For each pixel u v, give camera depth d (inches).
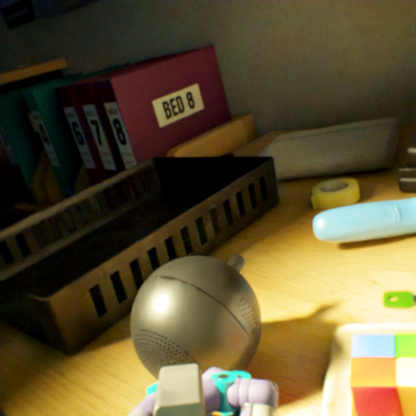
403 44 31.61
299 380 14.02
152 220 28.33
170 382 6.23
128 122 34.97
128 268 19.25
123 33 49.96
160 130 36.95
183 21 43.62
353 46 33.85
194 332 12.47
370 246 19.76
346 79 35.19
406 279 17.16
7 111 49.85
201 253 22.14
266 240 22.56
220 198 22.66
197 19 42.41
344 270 18.61
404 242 19.42
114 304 18.96
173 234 20.77
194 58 38.67
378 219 19.12
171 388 6.04
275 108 40.58
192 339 12.46
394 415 11.39
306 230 22.47
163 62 36.66
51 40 59.71
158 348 12.72
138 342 13.25
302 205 25.21
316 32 35.28
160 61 38.74
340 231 19.22
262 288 18.88
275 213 25.14
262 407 8.55
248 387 8.87
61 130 44.29
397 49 31.98
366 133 29.21
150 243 19.91
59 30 57.63
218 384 8.97
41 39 61.16
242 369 13.45
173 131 37.81
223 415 9.41
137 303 13.60
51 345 18.61
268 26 37.80
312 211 24.22
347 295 17.12
